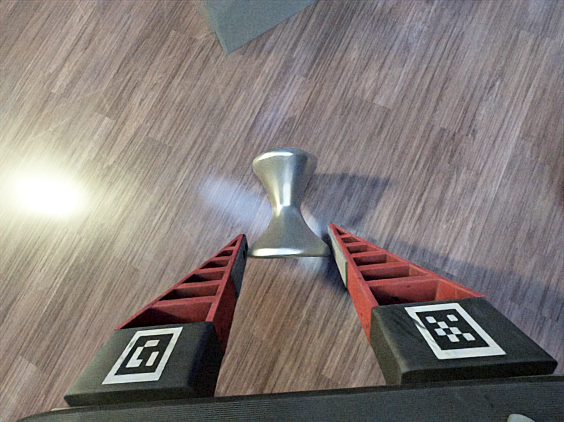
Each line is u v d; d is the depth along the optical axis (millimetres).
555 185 170
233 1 223
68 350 186
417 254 171
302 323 172
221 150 200
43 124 223
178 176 200
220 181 196
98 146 213
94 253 197
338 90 198
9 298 198
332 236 136
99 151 212
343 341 167
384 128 189
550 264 162
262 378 169
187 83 214
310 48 207
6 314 196
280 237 133
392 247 174
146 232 195
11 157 220
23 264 202
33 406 182
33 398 183
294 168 147
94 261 196
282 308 175
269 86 205
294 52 208
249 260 183
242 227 188
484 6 197
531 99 181
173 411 52
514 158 175
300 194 154
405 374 60
